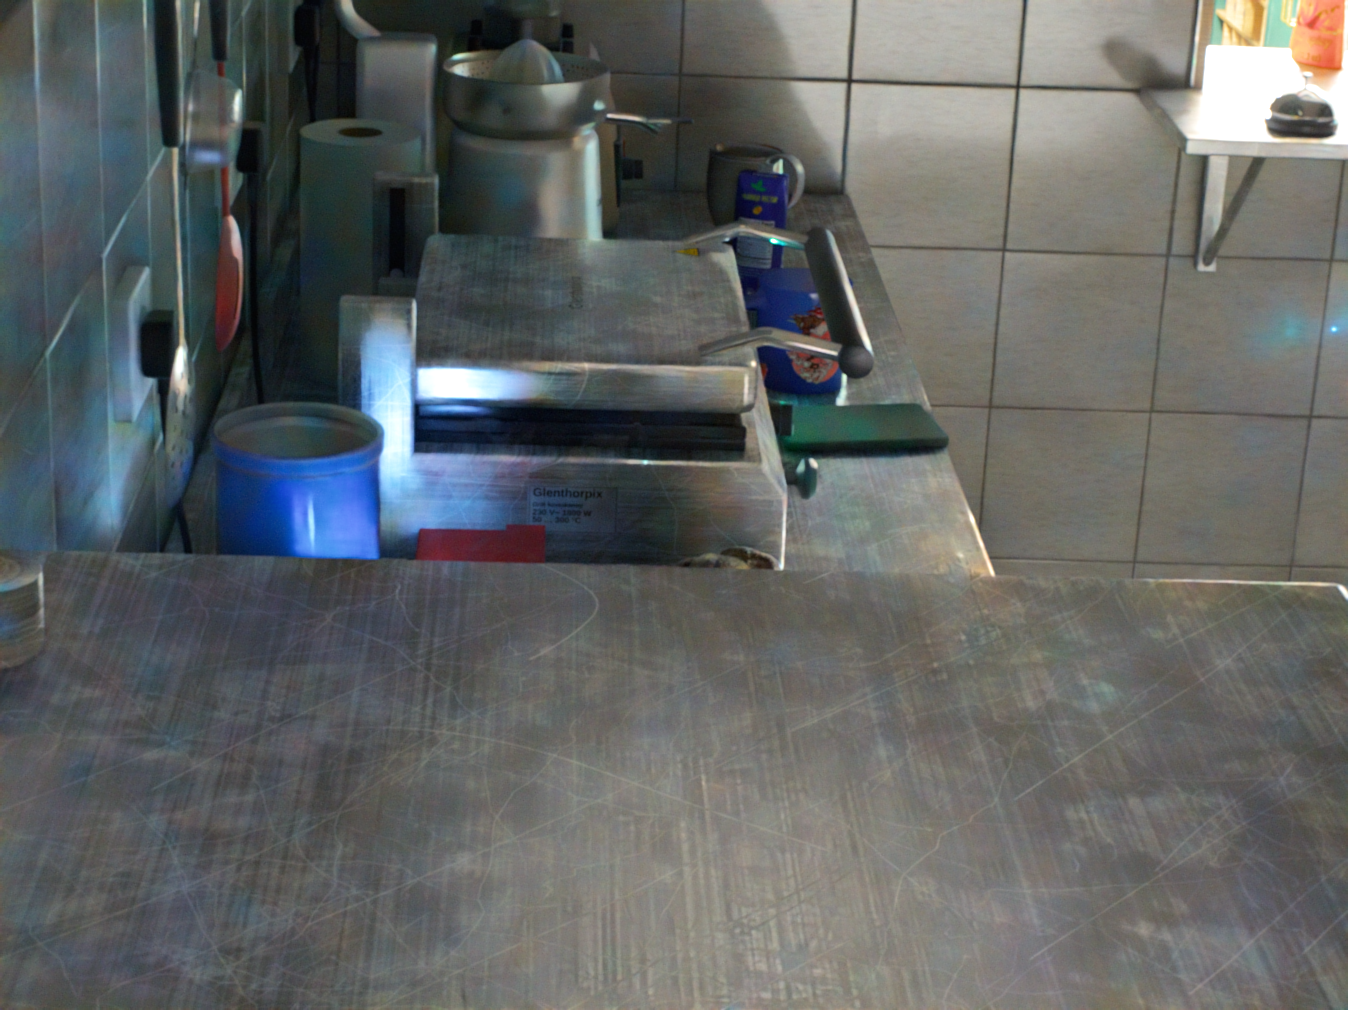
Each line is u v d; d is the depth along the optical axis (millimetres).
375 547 2012
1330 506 3547
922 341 3452
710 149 3096
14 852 864
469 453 2133
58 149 1588
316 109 3324
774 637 1046
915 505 2366
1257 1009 806
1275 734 984
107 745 937
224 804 900
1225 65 3481
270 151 2795
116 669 995
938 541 2288
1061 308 3442
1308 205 3405
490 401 2141
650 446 2157
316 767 928
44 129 1542
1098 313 3446
